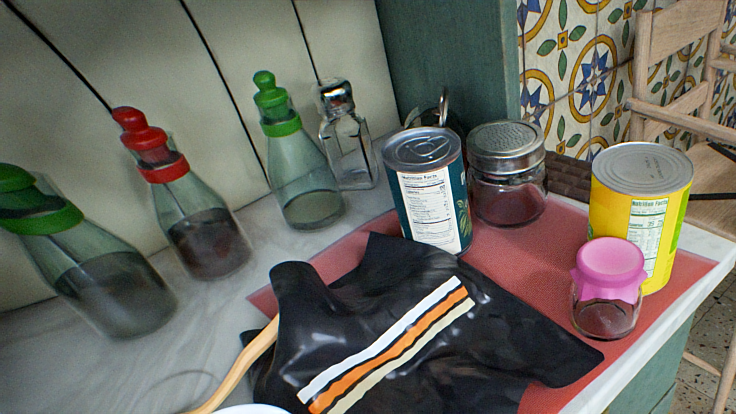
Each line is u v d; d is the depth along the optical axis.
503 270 0.470
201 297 0.468
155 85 0.453
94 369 0.415
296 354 0.337
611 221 0.389
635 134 1.030
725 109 1.558
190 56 0.461
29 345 0.437
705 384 1.462
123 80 0.439
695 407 1.413
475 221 0.523
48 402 0.395
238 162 0.535
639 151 0.403
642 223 0.380
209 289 0.475
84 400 0.394
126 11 0.427
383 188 0.575
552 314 0.429
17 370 0.418
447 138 0.437
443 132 0.446
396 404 0.365
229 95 0.519
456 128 0.537
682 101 1.109
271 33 0.499
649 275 0.420
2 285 0.454
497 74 0.507
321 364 0.350
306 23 0.518
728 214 1.069
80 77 0.444
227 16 0.468
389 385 0.377
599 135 1.091
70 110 0.429
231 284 0.478
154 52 0.444
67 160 0.439
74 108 0.429
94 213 0.464
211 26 0.463
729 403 1.416
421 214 0.438
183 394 0.393
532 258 0.480
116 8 0.424
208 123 0.495
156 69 0.449
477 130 0.479
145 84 0.448
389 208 0.548
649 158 0.394
